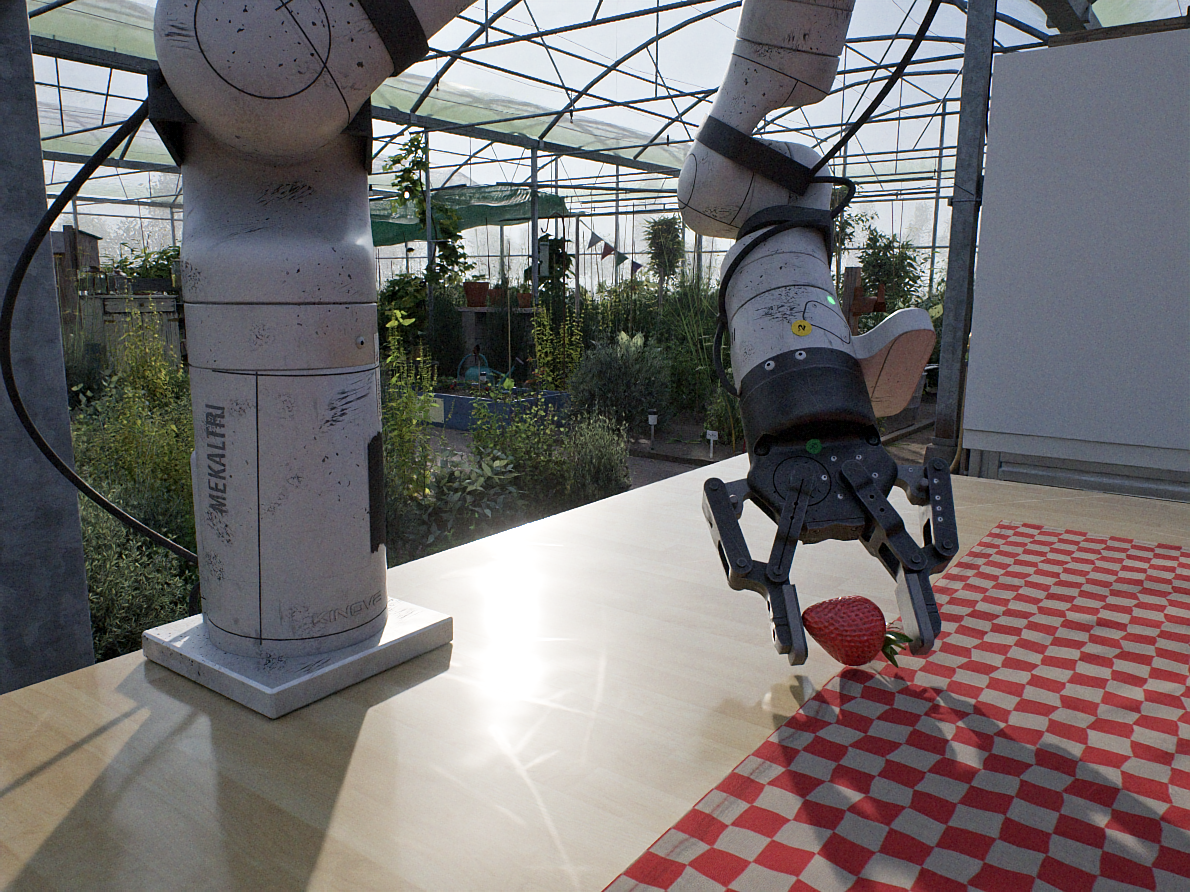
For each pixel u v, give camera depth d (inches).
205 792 13.59
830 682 17.42
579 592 22.54
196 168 17.44
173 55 14.40
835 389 19.28
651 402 221.94
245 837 12.49
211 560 17.16
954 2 288.18
